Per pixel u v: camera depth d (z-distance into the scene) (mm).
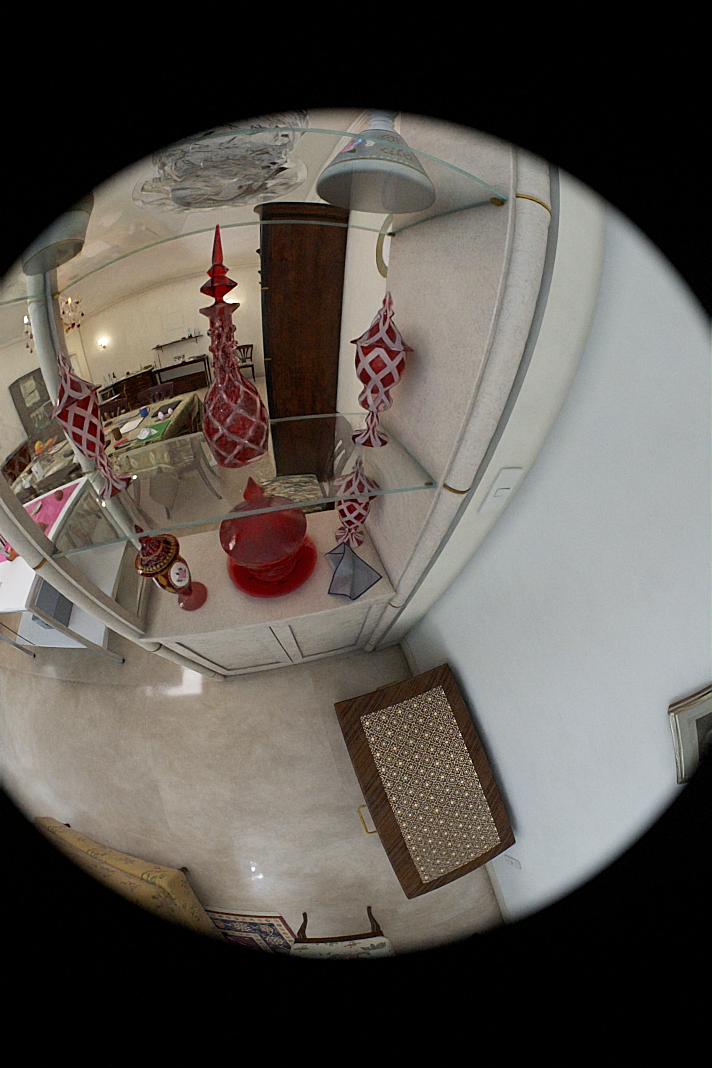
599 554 289
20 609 392
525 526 468
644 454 171
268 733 940
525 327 185
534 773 349
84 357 2743
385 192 111
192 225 879
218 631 583
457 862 237
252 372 5032
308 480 1520
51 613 762
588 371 222
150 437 1344
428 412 396
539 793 296
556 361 230
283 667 1191
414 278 284
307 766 842
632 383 149
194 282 2868
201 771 727
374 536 801
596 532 293
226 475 2296
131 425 1560
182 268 2156
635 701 156
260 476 2299
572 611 351
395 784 503
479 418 304
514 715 491
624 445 205
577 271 97
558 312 163
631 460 199
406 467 519
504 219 79
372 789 494
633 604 212
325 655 1158
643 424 158
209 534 802
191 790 632
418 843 331
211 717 946
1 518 130
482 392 278
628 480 213
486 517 517
